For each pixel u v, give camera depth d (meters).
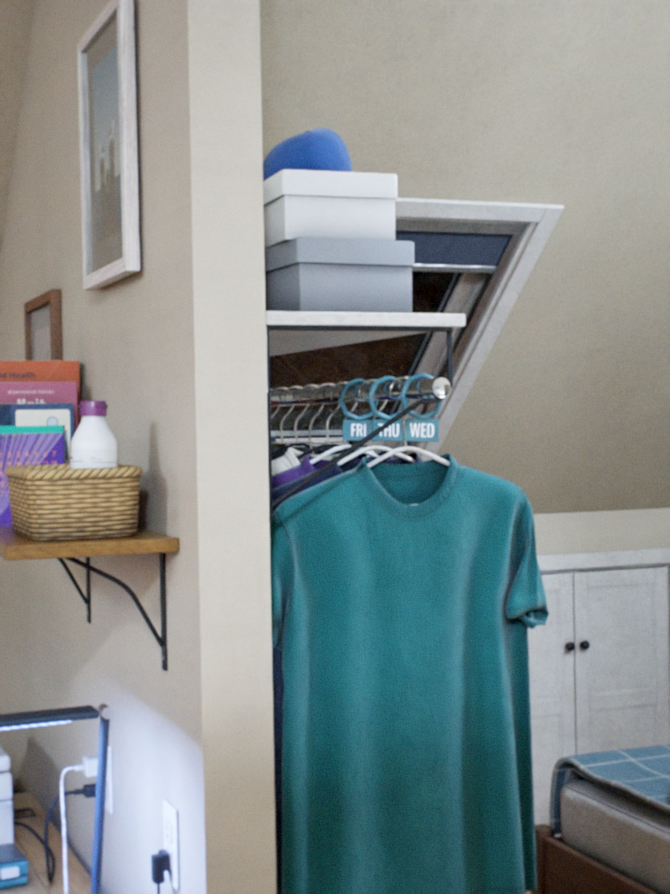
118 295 2.268
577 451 4.823
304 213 2.035
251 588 1.893
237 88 1.877
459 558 2.194
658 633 5.267
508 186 3.715
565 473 4.915
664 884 3.479
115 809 2.382
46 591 2.959
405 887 2.176
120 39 2.083
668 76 3.550
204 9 1.859
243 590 1.889
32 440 2.239
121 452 2.275
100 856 2.041
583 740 5.151
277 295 2.093
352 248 2.039
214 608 1.874
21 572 3.264
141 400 2.140
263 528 1.898
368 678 2.147
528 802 2.268
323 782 2.126
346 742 2.128
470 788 2.224
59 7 2.671
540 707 5.082
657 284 4.207
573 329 4.276
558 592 5.109
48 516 1.923
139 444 2.159
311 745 2.121
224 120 1.871
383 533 2.147
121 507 1.960
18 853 2.489
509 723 2.229
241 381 1.884
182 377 1.919
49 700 2.957
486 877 2.237
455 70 3.357
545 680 5.096
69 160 2.617
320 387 2.474
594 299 4.186
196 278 1.859
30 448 2.239
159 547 1.942
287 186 2.022
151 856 2.019
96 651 2.496
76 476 1.930
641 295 4.229
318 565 2.123
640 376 4.564
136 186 2.092
